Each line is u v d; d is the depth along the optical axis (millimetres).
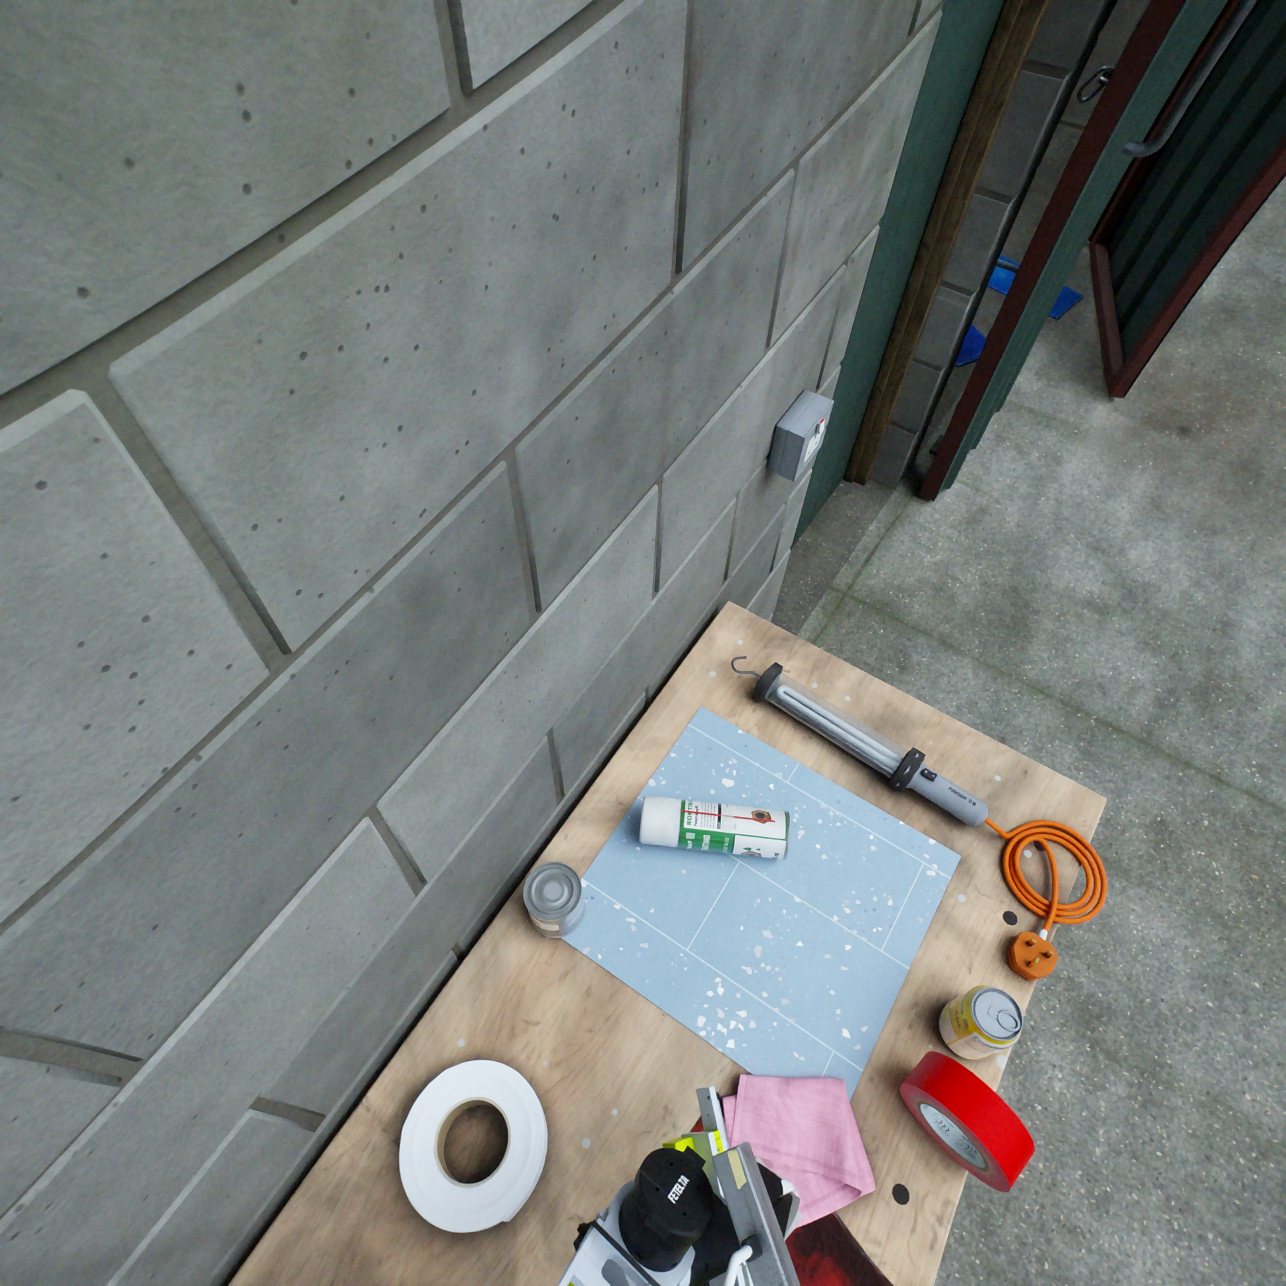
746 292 886
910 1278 975
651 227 660
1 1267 622
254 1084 798
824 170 910
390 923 885
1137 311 2956
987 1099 945
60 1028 533
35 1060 538
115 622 414
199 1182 804
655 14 547
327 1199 999
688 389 877
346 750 647
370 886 800
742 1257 619
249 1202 932
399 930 919
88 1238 693
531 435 659
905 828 1233
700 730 1306
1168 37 1739
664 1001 1107
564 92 506
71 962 510
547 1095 1052
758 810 1180
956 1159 1019
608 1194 1003
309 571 512
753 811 1176
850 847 1216
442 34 422
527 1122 990
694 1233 657
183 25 326
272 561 482
